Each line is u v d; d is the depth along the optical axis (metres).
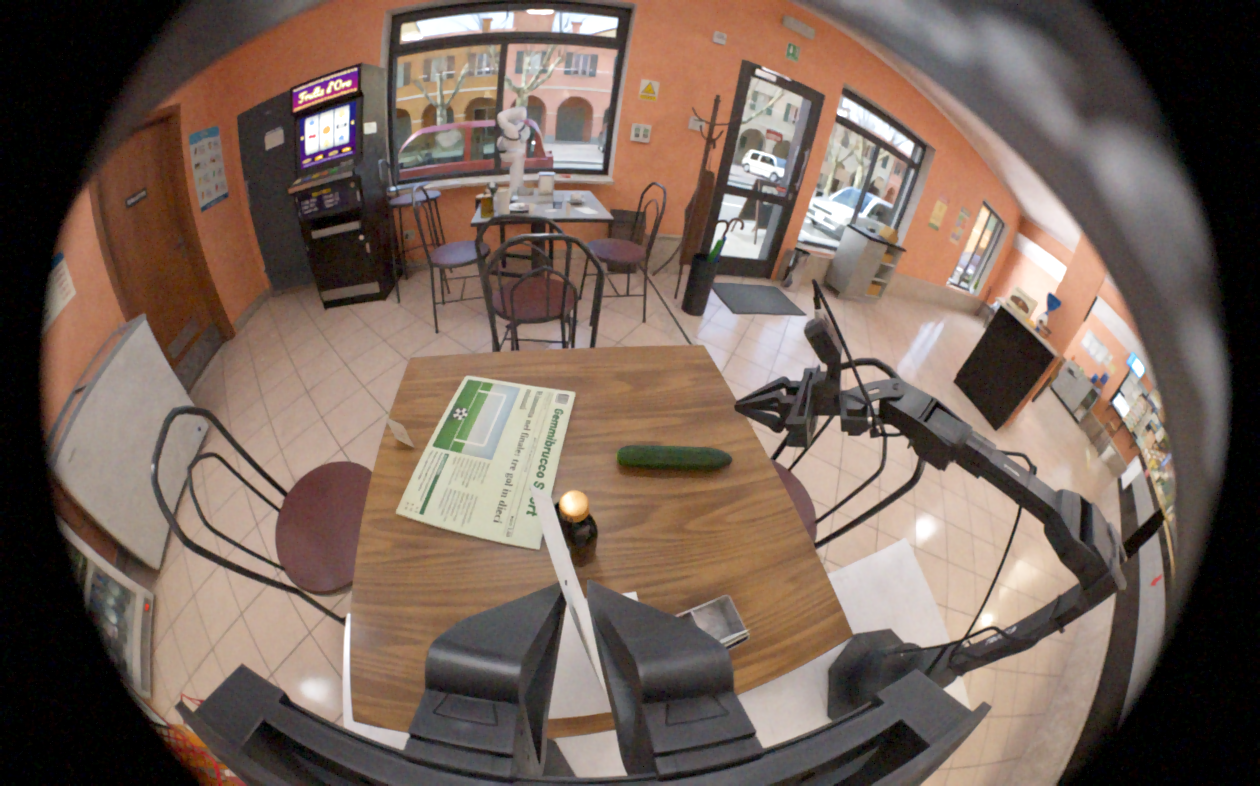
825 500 1.528
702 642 0.058
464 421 0.546
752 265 3.451
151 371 0.443
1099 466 1.996
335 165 1.352
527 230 2.613
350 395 1.409
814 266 3.623
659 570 0.417
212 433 0.926
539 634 0.064
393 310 2.017
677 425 0.621
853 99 2.314
